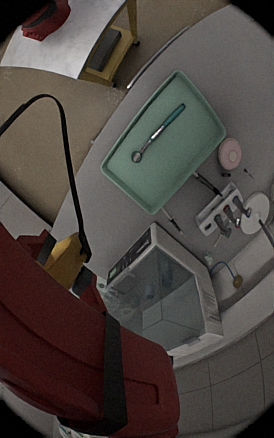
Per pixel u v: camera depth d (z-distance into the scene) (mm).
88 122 1138
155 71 282
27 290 61
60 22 224
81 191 436
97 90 1007
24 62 290
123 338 92
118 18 658
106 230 503
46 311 63
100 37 317
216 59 246
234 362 353
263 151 358
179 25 685
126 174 412
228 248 551
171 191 424
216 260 581
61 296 79
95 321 86
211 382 370
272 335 288
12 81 786
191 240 526
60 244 159
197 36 218
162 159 392
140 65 913
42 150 1220
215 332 361
